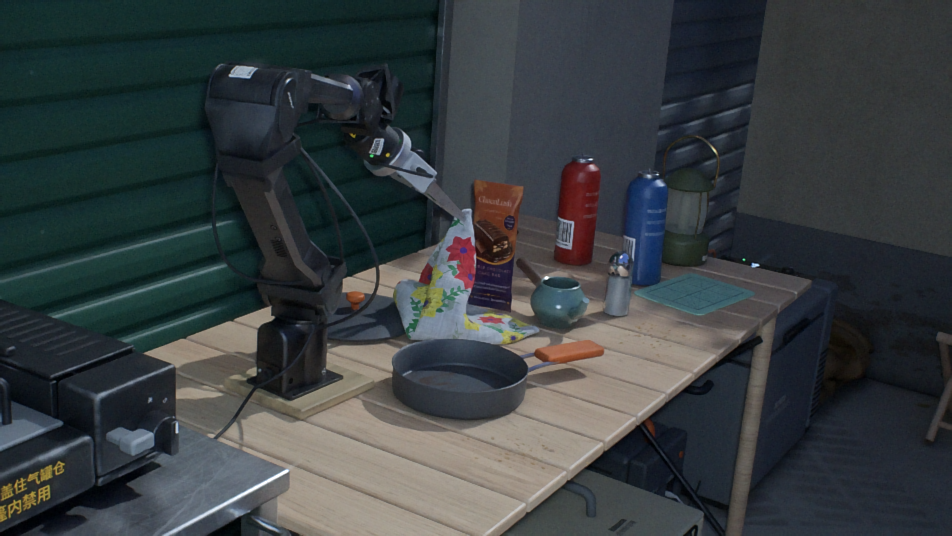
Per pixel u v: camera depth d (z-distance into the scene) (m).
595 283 1.958
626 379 1.574
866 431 3.156
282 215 1.285
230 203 1.980
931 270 3.348
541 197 2.538
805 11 3.384
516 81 2.338
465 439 1.367
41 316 1.102
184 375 1.488
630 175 2.905
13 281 1.647
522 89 2.365
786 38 3.432
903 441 3.112
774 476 2.866
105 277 1.785
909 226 3.358
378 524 1.172
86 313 1.771
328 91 1.361
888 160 3.349
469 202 2.453
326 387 1.447
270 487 1.040
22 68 1.580
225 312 2.031
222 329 1.642
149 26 1.748
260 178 1.229
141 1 1.725
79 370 1.097
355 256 2.328
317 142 2.136
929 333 3.391
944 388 3.149
